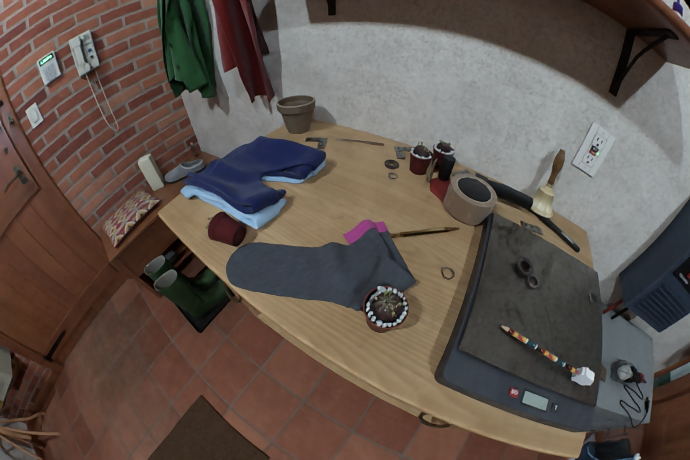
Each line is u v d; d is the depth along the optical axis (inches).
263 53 23.07
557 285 10.48
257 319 42.55
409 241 14.93
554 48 8.33
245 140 39.69
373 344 10.85
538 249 12.32
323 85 23.43
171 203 18.05
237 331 40.76
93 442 17.18
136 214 33.94
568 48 7.47
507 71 12.37
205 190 17.66
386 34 15.66
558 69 9.29
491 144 17.84
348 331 11.32
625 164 9.02
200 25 21.83
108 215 36.61
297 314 11.92
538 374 7.48
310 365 37.18
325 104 25.35
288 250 14.46
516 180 18.42
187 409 29.58
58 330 26.08
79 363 28.90
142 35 23.50
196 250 14.62
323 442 28.28
